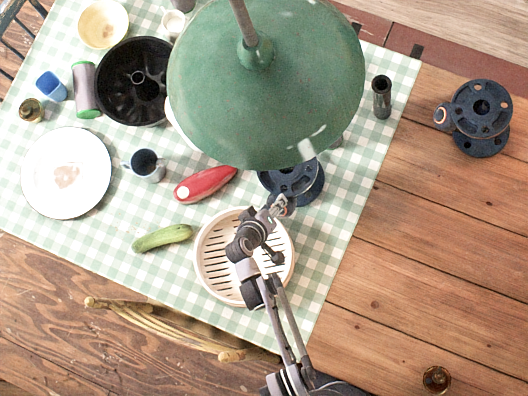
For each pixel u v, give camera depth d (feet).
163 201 8.168
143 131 8.409
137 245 7.941
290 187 7.350
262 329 7.683
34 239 8.220
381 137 8.077
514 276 7.531
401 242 7.759
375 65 8.300
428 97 8.137
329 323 7.625
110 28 8.776
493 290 7.521
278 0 5.287
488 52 3.518
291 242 7.840
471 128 7.336
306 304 7.700
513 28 3.225
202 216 8.074
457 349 7.409
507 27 3.239
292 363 5.764
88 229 8.180
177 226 7.931
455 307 7.521
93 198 8.204
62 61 8.755
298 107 5.049
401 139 8.050
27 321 10.484
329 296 7.699
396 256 7.728
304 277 7.776
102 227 8.168
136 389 10.063
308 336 7.611
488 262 7.600
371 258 7.753
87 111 8.323
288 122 5.050
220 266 7.849
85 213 8.232
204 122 5.152
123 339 10.266
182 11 8.699
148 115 8.415
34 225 8.263
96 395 10.100
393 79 8.233
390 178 7.952
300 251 7.853
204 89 5.155
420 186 7.892
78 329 10.373
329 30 5.208
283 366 9.927
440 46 9.310
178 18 8.517
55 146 8.451
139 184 8.250
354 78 5.192
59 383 10.200
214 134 5.135
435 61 9.266
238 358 7.394
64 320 10.429
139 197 8.211
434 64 9.257
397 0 3.429
